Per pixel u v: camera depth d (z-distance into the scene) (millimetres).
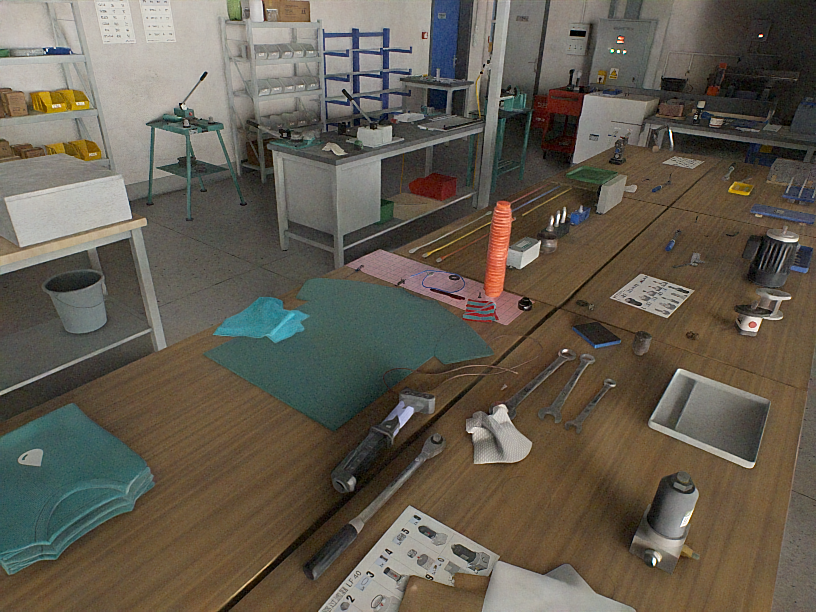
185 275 3948
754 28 9779
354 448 1279
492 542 1066
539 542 1070
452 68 9298
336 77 6563
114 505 1075
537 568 1020
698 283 2142
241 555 1022
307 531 1081
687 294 2052
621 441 1332
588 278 2149
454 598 958
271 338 1670
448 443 1305
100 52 4719
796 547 2087
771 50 9961
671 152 4203
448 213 5346
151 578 975
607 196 2804
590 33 8380
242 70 5876
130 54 4919
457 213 5356
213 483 1171
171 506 1115
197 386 1462
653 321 1862
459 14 8956
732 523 1127
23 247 2337
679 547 1015
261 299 1854
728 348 1726
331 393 1449
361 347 1649
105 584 962
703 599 977
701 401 1476
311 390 1457
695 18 10467
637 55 7831
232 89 5780
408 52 7250
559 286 2075
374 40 7321
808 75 9780
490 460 1249
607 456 1285
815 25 9477
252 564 1006
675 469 1256
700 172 3689
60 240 2419
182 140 5579
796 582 1957
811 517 2217
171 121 5007
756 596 986
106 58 4772
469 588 977
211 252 4323
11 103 3989
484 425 1338
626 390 1514
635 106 5982
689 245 2497
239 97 5951
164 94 5281
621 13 8038
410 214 4738
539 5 8760
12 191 2303
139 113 5148
